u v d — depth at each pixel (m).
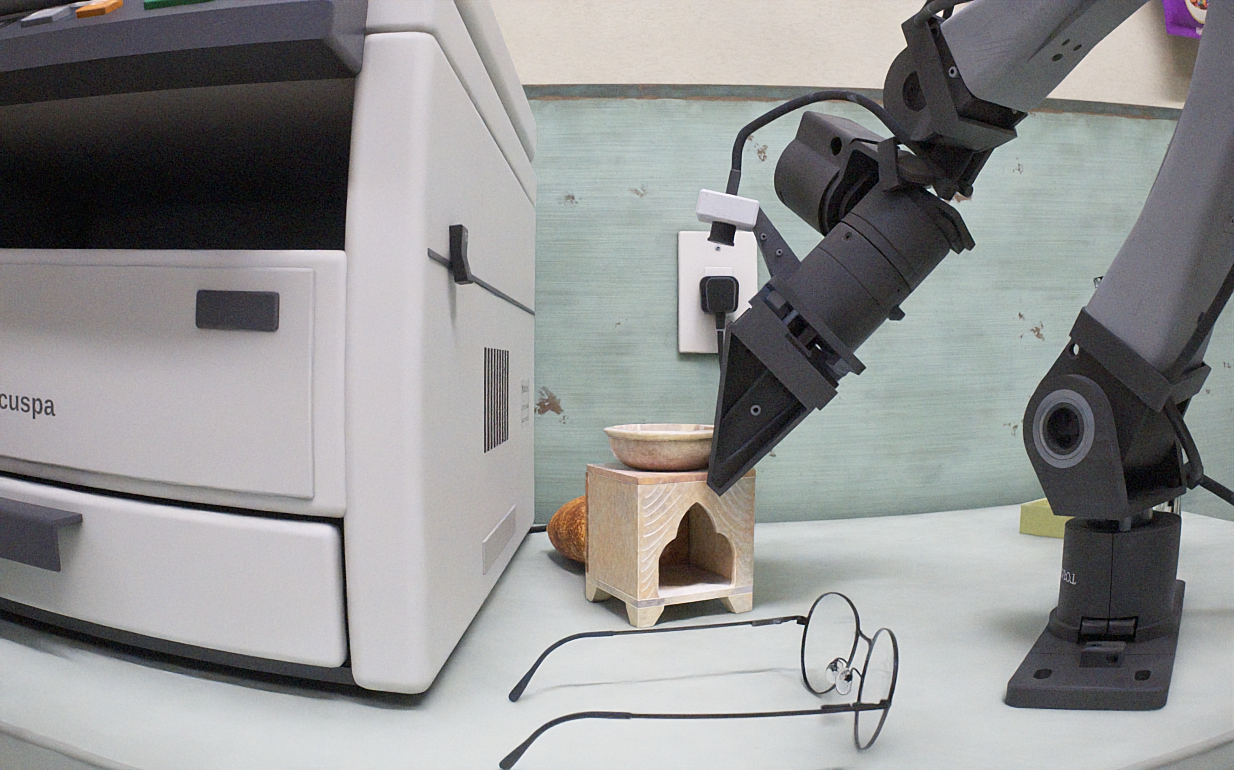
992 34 0.436
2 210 0.607
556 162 0.877
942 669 0.367
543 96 0.887
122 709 0.278
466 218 0.451
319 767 0.263
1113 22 0.405
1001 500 0.823
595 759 0.291
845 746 0.291
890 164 0.508
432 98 0.368
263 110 0.469
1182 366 0.323
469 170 0.459
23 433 0.341
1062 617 0.364
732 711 0.339
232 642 0.328
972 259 0.857
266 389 0.343
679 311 0.850
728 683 0.376
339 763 0.269
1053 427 0.383
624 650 0.431
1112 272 0.367
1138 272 0.353
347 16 0.339
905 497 0.826
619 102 0.884
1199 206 0.324
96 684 0.297
